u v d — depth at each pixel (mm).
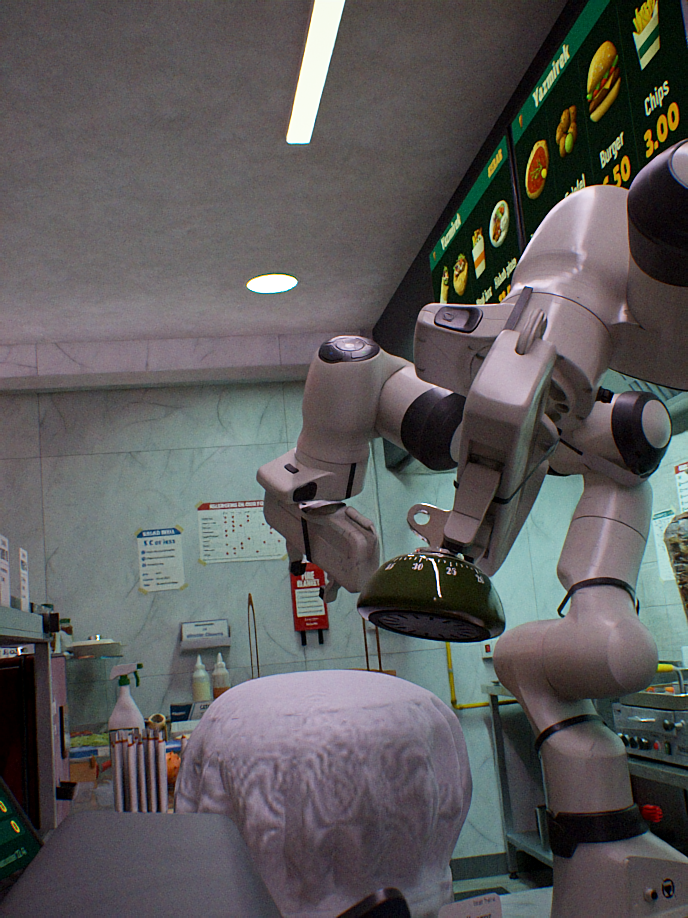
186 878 241
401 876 749
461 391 739
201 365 5215
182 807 791
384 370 1200
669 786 4680
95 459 5048
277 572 5083
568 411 693
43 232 3805
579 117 2509
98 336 5077
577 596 1382
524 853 5009
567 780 1339
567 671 1342
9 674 1647
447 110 3180
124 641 4911
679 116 2041
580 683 1333
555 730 1366
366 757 729
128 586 4961
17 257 4015
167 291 4534
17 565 4901
